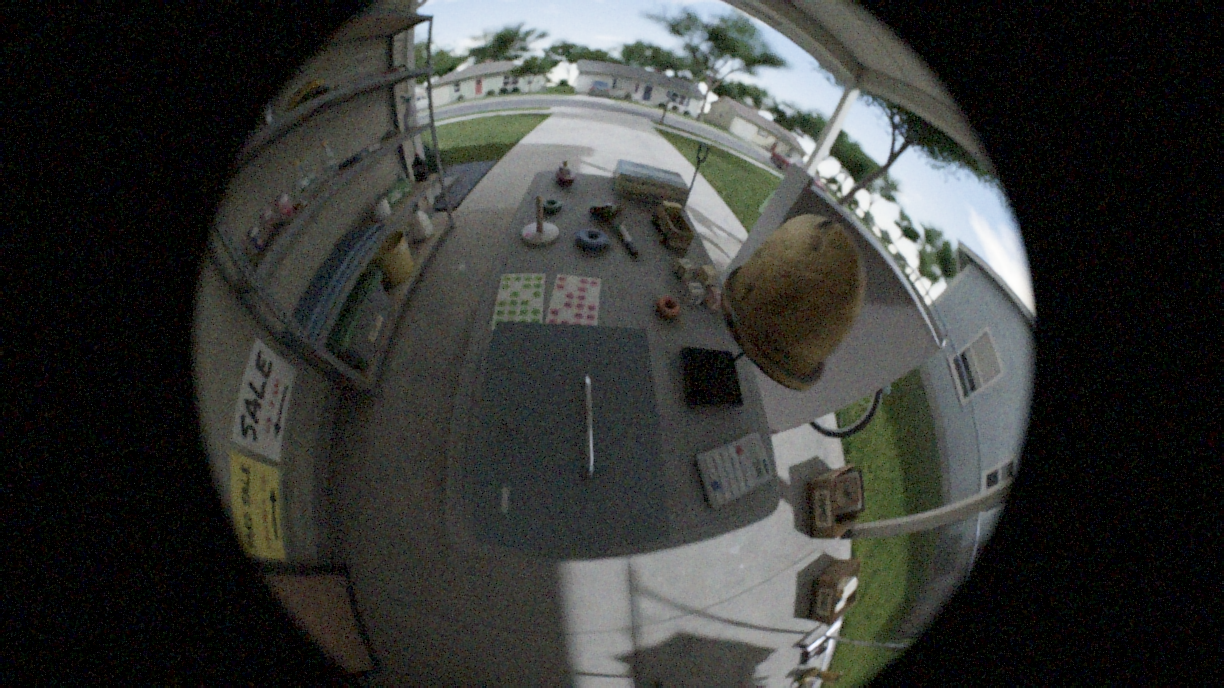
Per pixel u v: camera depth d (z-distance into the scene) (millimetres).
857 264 143
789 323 202
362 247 684
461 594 545
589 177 835
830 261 161
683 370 450
